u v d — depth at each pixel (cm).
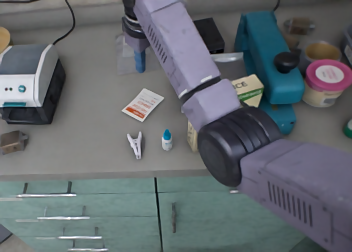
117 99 85.1
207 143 43.7
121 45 97.8
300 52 86.1
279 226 106.8
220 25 97.1
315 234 31.8
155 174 72.7
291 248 126.7
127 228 114.4
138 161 73.1
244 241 121.6
